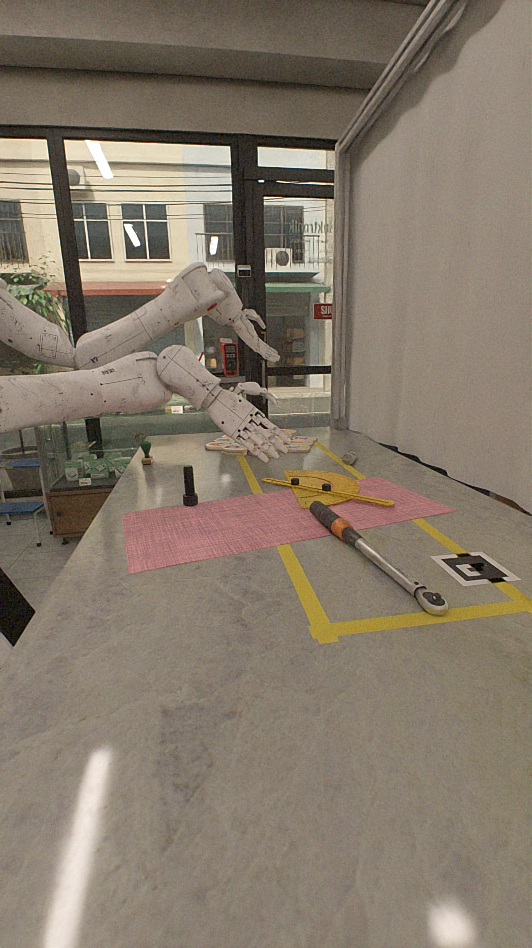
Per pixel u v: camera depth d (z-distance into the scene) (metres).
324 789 0.261
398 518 0.688
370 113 1.090
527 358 0.698
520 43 0.641
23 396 0.605
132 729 0.307
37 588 1.975
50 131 2.392
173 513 0.737
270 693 0.338
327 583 0.501
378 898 0.205
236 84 2.456
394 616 0.433
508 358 0.736
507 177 0.692
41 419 0.634
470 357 0.823
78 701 0.334
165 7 2.093
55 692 0.344
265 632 0.414
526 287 0.681
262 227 2.635
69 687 0.349
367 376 1.369
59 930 0.195
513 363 0.725
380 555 0.526
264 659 0.377
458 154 0.817
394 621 0.425
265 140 2.584
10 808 0.252
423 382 1.043
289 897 0.207
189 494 0.767
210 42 2.167
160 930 0.195
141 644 0.401
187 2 2.102
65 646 0.400
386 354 1.198
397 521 0.676
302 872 0.217
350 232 1.401
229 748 0.291
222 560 0.565
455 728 0.301
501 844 0.226
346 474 0.955
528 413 0.707
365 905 0.203
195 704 0.329
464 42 0.771
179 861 0.224
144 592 0.491
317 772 0.272
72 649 0.396
